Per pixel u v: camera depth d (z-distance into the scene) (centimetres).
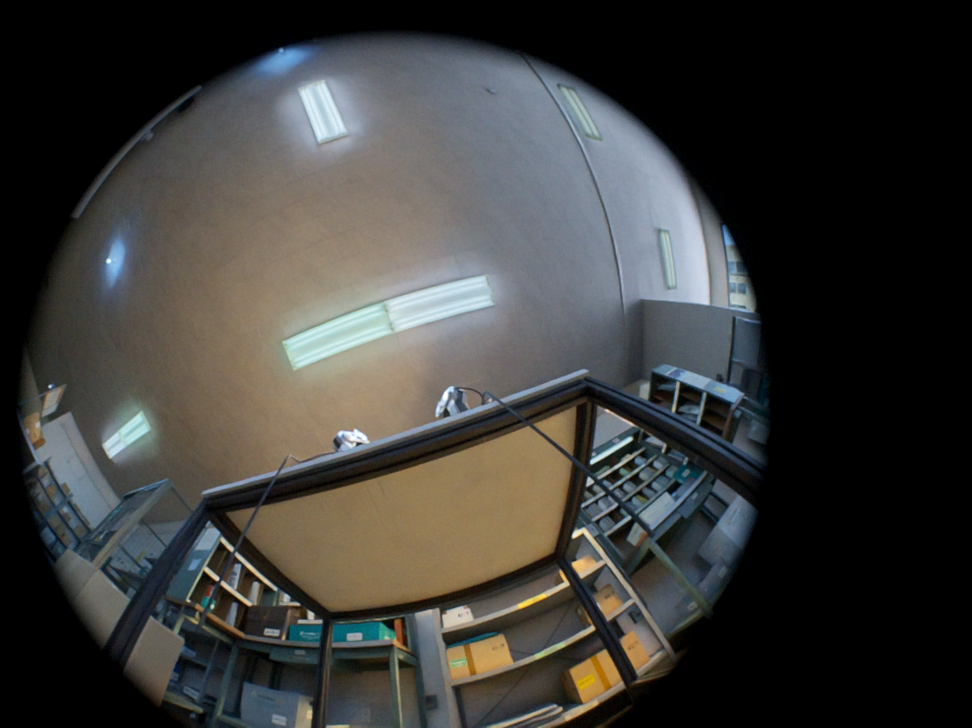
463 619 105.0
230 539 53.0
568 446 51.6
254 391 261.8
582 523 143.2
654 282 220.2
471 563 67.3
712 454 13.1
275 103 112.7
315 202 186.1
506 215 199.2
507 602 125.5
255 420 276.1
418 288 231.8
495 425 42.8
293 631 98.8
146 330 211.9
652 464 141.3
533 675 70.8
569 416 48.2
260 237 194.6
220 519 50.5
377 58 87.1
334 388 267.9
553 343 260.8
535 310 244.3
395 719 47.4
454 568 67.6
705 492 63.3
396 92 123.0
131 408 250.9
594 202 179.9
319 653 60.2
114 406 244.9
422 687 76.7
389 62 92.6
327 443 294.1
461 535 60.5
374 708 76.0
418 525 57.3
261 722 44.6
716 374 128.8
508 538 63.7
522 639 96.2
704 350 142.2
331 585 68.5
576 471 53.3
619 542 117.3
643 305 234.5
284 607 113.9
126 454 283.0
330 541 58.3
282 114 124.5
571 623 89.5
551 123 129.7
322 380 263.4
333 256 212.8
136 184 112.9
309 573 65.1
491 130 148.5
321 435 289.4
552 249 213.8
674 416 21.4
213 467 300.3
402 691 85.8
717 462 12.4
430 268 223.9
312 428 285.0
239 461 298.0
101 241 131.7
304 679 98.1
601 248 207.9
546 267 223.3
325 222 196.9
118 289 176.8
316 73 94.2
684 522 66.6
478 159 169.6
